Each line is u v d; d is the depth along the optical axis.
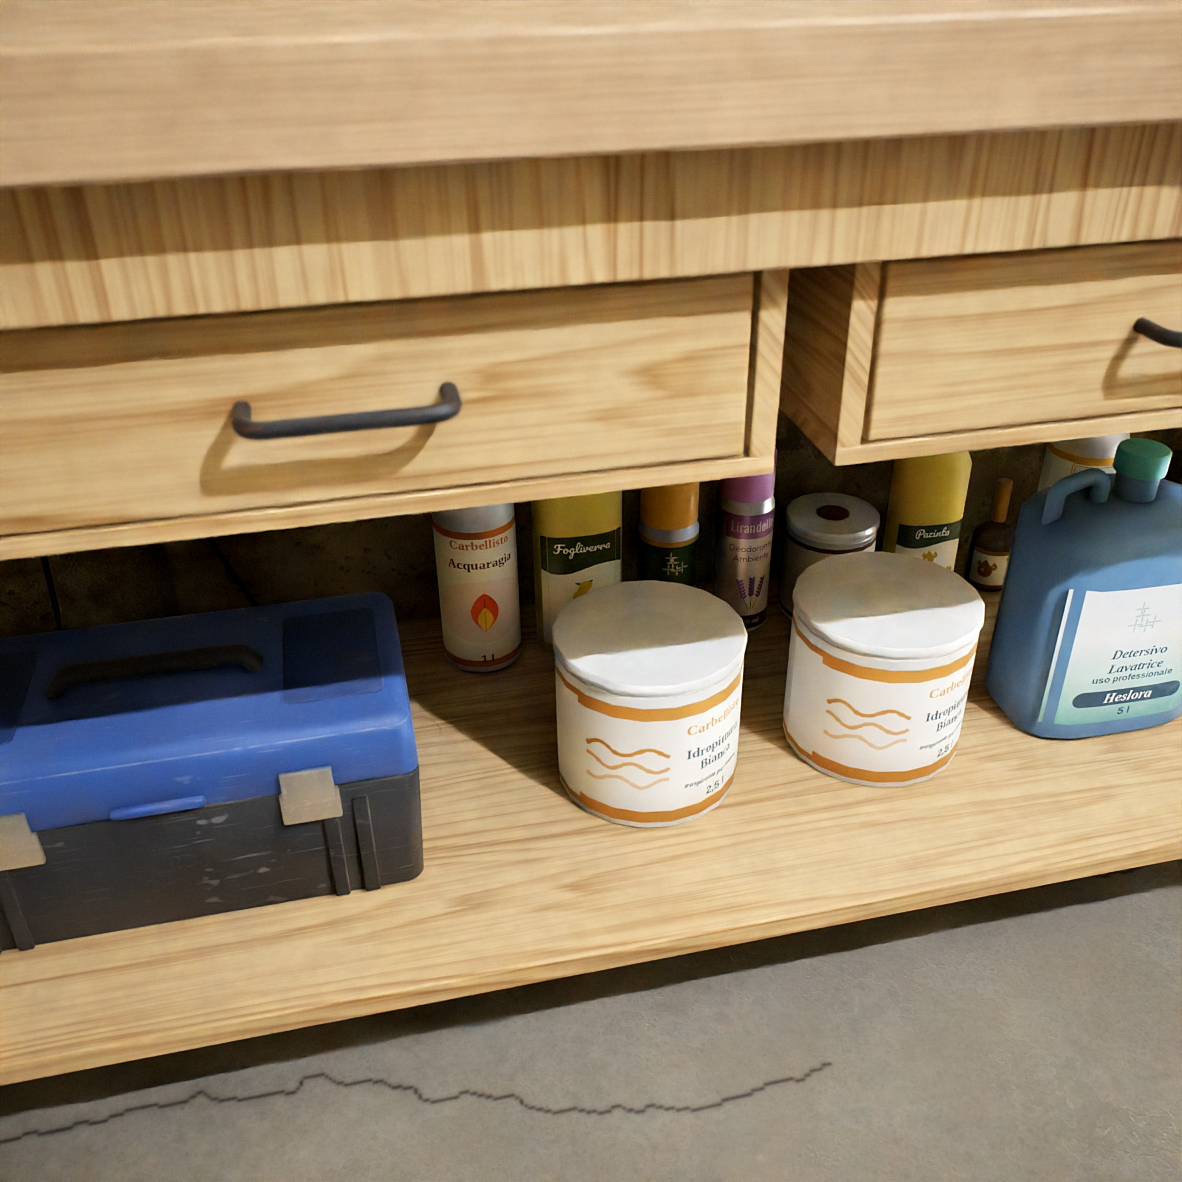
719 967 1.169
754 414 0.692
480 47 0.502
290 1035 1.105
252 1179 0.983
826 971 1.163
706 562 1.423
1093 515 1.063
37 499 0.620
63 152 0.486
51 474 0.615
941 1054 1.080
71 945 0.944
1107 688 1.121
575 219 0.584
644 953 0.945
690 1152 1.000
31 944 0.930
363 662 0.965
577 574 1.232
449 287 0.587
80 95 0.477
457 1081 1.061
